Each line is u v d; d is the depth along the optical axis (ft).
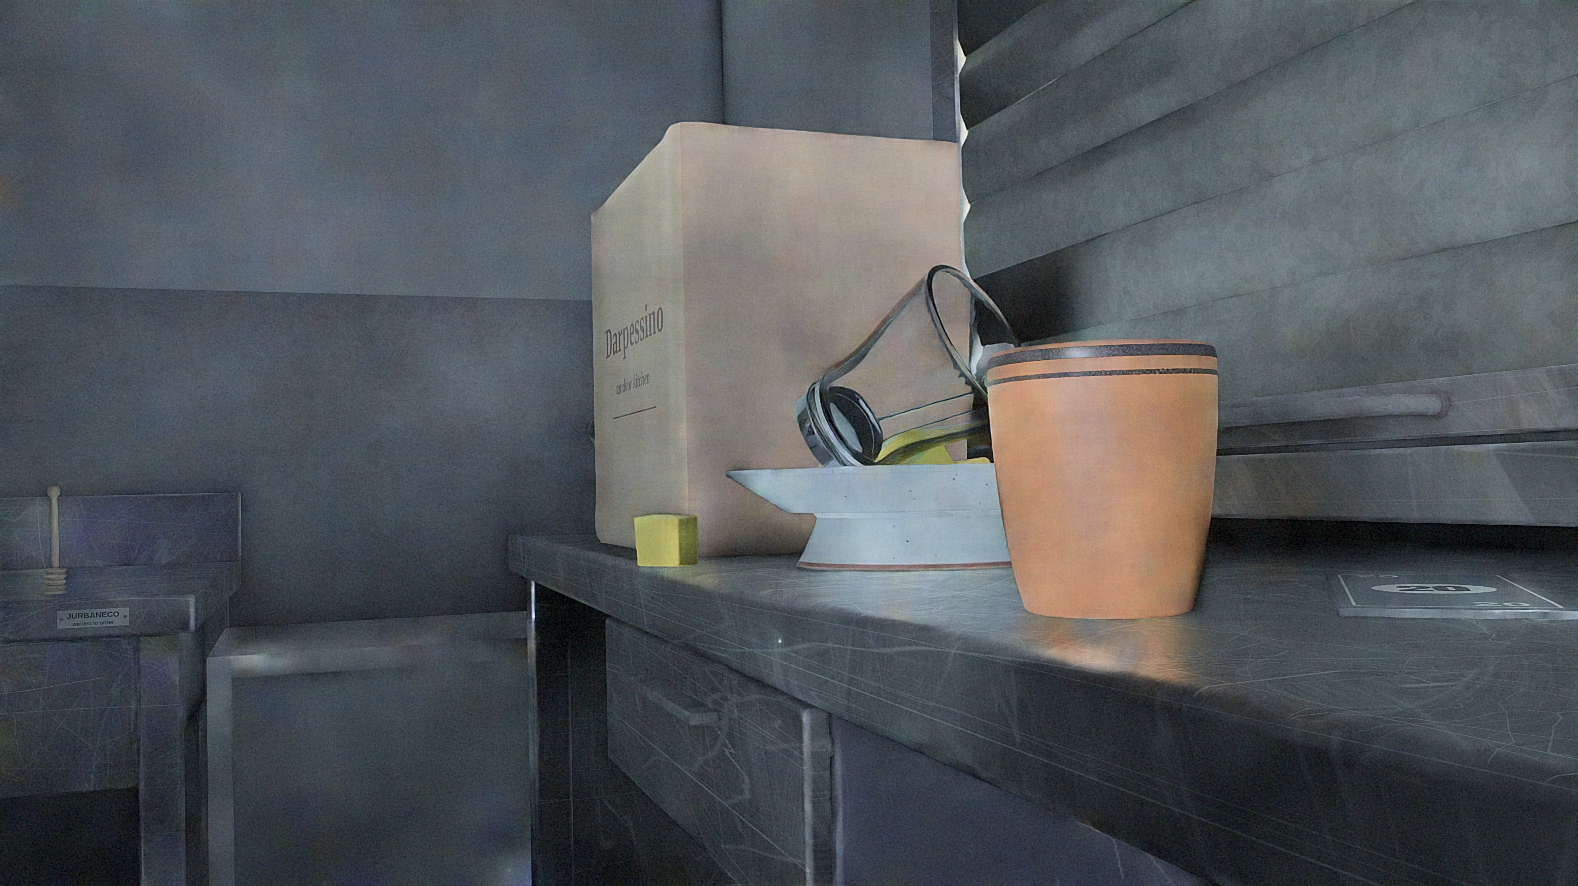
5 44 5.843
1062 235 3.613
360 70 6.377
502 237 6.585
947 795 1.692
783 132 2.644
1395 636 1.110
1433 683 0.856
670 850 4.317
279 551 6.154
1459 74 2.314
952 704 1.181
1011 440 1.325
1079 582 1.286
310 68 6.296
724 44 6.999
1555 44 2.134
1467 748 0.657
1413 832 0.674
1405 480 1.867
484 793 5.072
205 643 5.838
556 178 6.693
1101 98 3.391
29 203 5.851
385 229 6.387
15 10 5.863
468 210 6.531
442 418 6.441
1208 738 0.833
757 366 2.604
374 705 4.937
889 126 4.933
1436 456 1.814
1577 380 2.049
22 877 5.727
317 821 4.845
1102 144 3.452
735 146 2.606
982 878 1.705
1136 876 1.787
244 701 4.771
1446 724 0.714
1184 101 3.101
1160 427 1.260
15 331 5.808
